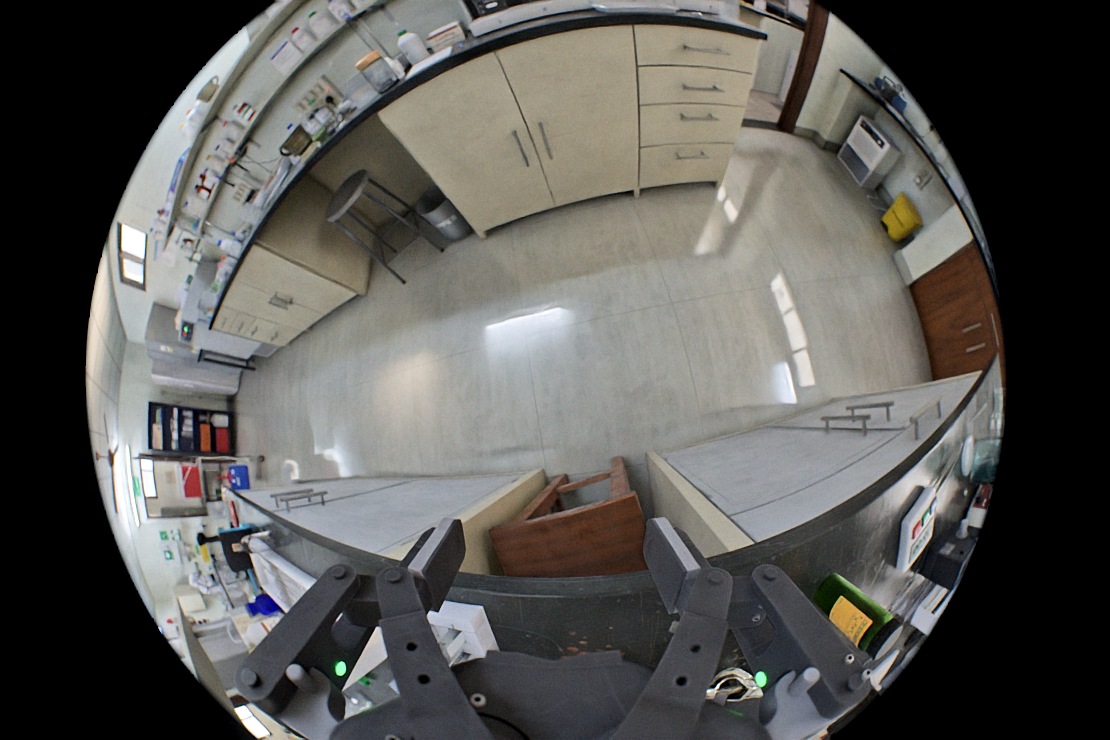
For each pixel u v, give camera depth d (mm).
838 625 52
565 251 1146
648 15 222
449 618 152
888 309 620
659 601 139
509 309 1173
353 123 440
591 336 1059
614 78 480
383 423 1284
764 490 294
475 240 1294
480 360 1173
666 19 221
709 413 896
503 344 1154
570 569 413
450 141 663
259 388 1983
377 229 1592
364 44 344
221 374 1989
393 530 409
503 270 1214
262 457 1761
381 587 52
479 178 865
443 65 366
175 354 1020
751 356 875
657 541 85
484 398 1141
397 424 1255
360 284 1426
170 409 1205
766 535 188
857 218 700
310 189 944
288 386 1698
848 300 733
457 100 510
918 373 491
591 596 153
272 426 1755
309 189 937
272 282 959
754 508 262
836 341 748
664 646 128
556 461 1023
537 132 695
